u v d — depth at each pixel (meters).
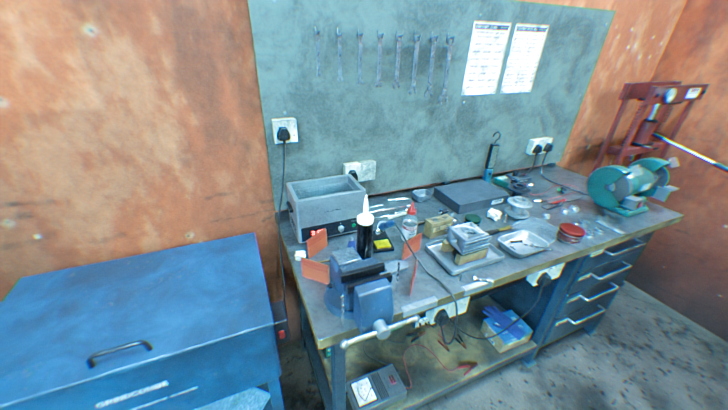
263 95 1.068
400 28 1.151
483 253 1.083
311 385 1.570
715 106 1.754
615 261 1.498
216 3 0.934
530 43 1.425
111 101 0.942
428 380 1.431
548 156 1.873
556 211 1.428
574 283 1.419
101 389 0.727
